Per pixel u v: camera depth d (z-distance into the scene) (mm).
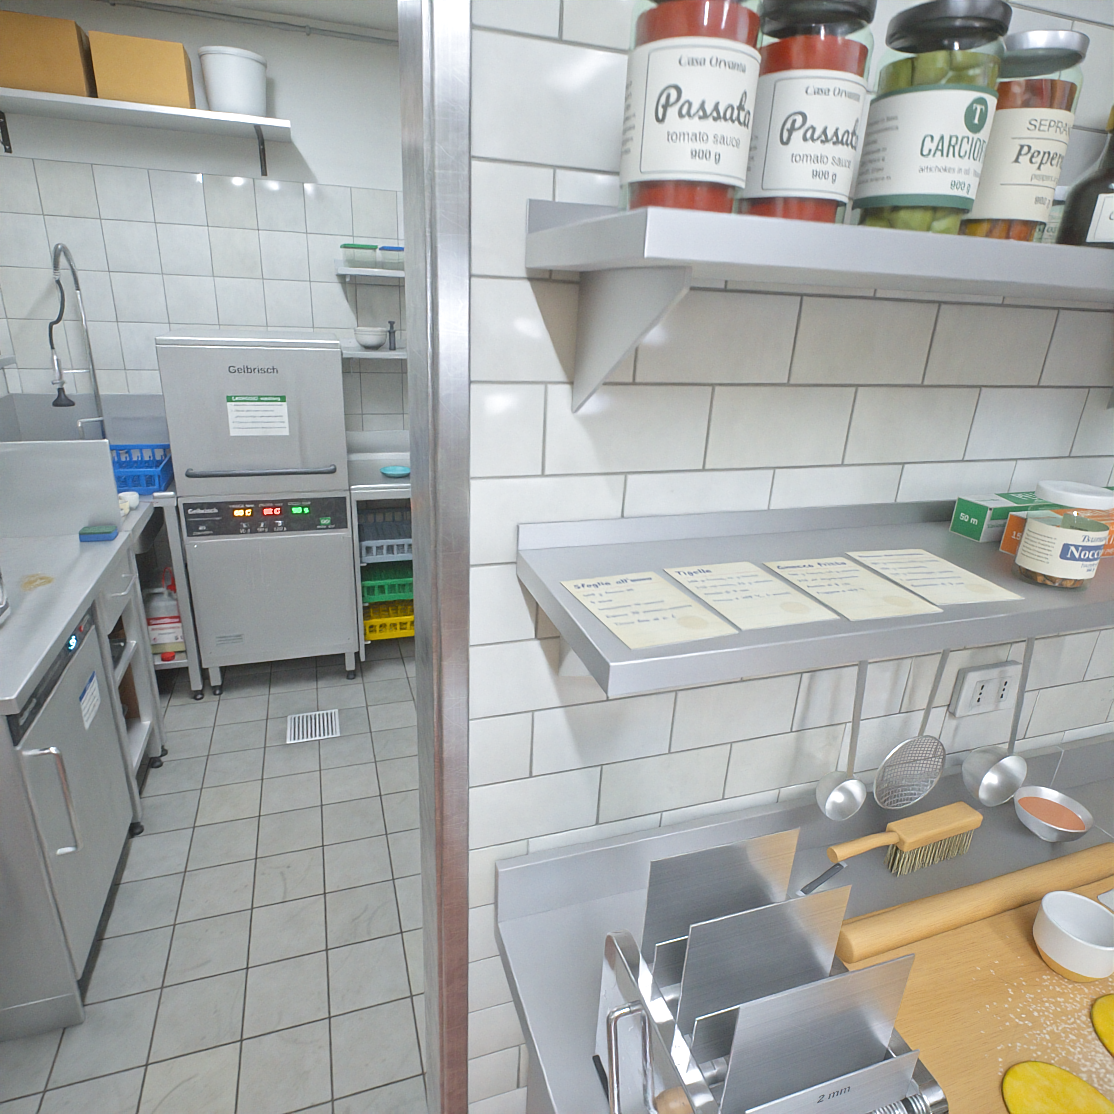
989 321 891
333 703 3043
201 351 2560
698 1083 575
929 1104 572
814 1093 544
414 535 880
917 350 872
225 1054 1642
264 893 2080
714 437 824
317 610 3045
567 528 791
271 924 1981
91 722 1885
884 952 887
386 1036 1699
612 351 640
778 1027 545
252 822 2352
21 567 1998
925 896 1016
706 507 854
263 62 2708
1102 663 1221
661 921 687
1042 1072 758
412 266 737
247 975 1834
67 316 2966
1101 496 702
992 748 1090
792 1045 560
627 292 602
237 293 3132
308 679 3219
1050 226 717
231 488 2754
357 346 3347
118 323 3032
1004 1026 814
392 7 2719
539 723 888
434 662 809
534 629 838
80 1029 1682
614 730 930
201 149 2912
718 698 968
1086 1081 759
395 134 3110
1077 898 905
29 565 2014
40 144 2748
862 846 999
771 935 626
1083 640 1182
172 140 2872
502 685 851
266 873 2151
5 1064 1600
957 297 863
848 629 627
